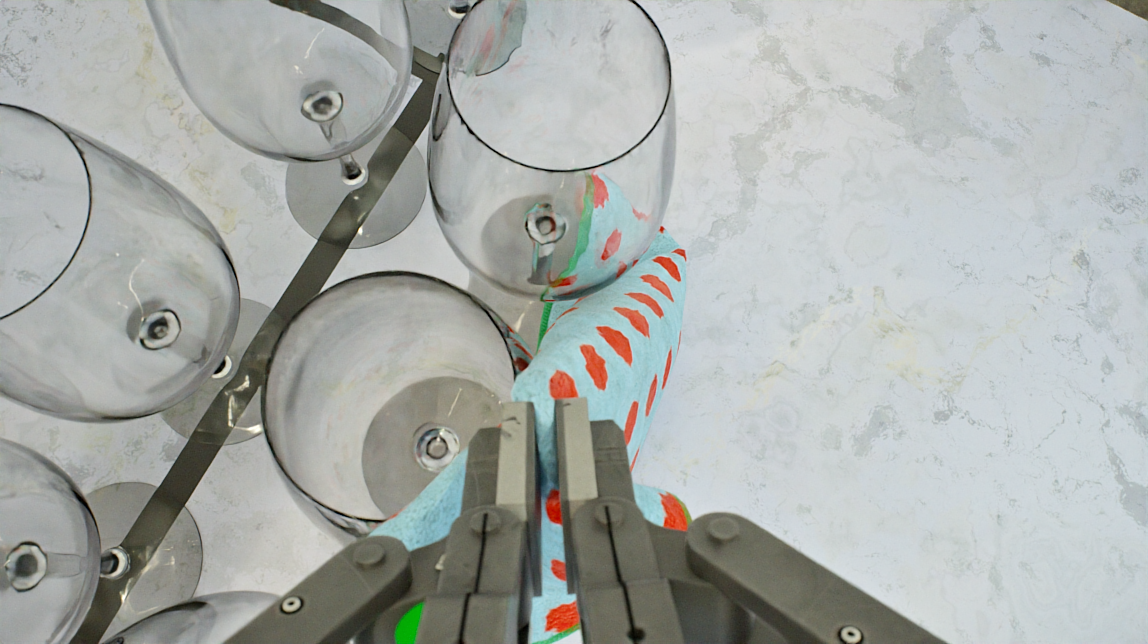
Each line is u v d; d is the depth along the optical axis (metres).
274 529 0.394
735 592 0.130
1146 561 0.416
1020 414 0.432
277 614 0.127
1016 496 0.421
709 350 0.430
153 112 0.444
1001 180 0.467
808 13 0.487
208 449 0.401
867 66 0.480
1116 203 0.468
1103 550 0.416
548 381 0.187
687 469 0.414
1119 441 0.432
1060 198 0.466
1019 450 0.427
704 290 0.438
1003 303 0.447
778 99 0.470
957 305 0.445
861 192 0.459
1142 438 0.433
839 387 0.429
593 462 0.159
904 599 0.404
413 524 0.187
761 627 0.145
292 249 0.430
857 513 0.413
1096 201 0.467
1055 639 0.403
